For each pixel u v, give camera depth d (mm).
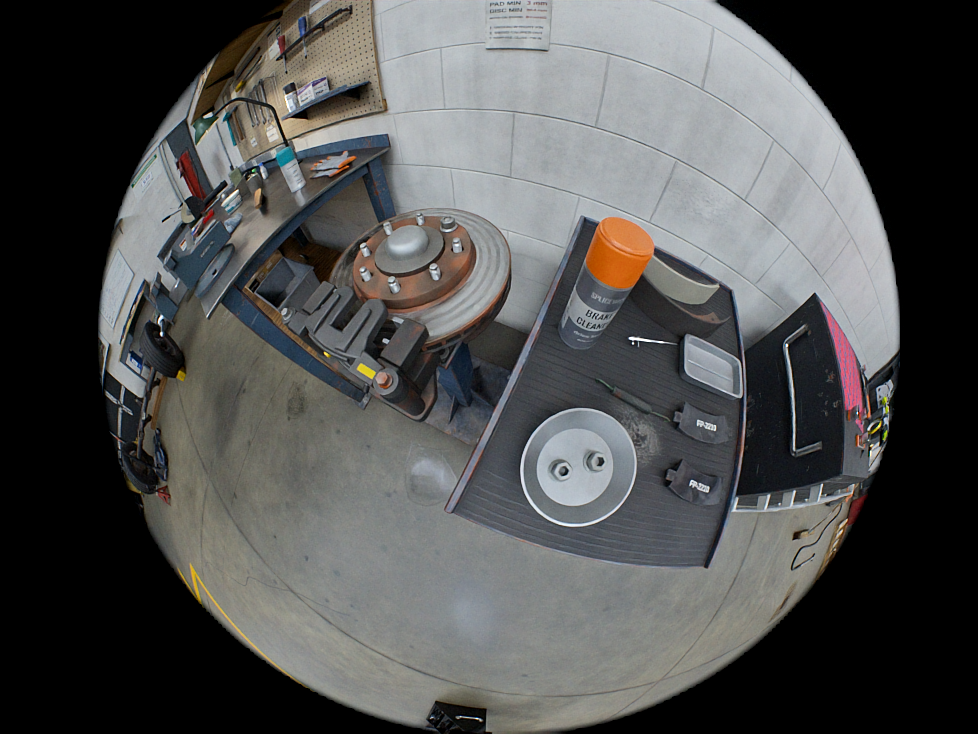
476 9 182
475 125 504
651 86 251
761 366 443
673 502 253
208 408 945
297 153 704
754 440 379
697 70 151
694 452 288
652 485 271
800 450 195
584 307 294
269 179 675
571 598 655
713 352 362
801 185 164
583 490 266
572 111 389
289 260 1084
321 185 499
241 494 726
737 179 301
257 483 798
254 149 699
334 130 597
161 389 815
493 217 772
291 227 477
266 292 1048
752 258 418
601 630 514
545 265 860
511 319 1260
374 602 591
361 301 361
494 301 361
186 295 1452
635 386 345
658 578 644
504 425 320
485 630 562
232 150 724
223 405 986
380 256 363
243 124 491
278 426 993
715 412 317
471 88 405
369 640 420
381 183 704
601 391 343
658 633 404
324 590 561
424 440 1036
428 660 399
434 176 704
